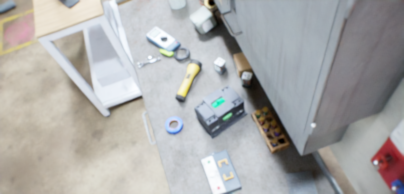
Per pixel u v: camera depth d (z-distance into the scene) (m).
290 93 0.560
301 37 0.430
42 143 2.234
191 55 1.296
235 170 1.024
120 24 2.498
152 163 2.018
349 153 0.775
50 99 2.425
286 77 0.549
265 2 0.514
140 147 2.090
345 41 0.358
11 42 2.834
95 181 2.021
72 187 2.027
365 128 0.658
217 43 1.305
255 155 1.038
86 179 2.038
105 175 2.030
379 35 0.371
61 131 2.259
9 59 2.727
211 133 1.084
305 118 0.532
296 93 0.530
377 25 0.353
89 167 2.078
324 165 0.945
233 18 0.949
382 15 0.341
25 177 2.120
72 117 2.305
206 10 1.287
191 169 1.050
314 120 0.510
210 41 1.317
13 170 2.163
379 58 0.416
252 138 1.070
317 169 0.982
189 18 1.405
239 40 0.979
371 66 0.426
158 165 2.005
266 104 1.126
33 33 2.846
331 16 0.338
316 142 0.745
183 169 1.055
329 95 0.457
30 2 3.085
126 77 2.198
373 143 0.649
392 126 0.565
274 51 0.560
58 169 2.109
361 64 0.413
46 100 2.427
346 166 0.820
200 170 1.043
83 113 2.307
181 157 1.078
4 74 2.645
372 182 0.715
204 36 1.337
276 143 1.021
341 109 0.513
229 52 1.271
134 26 1.437
